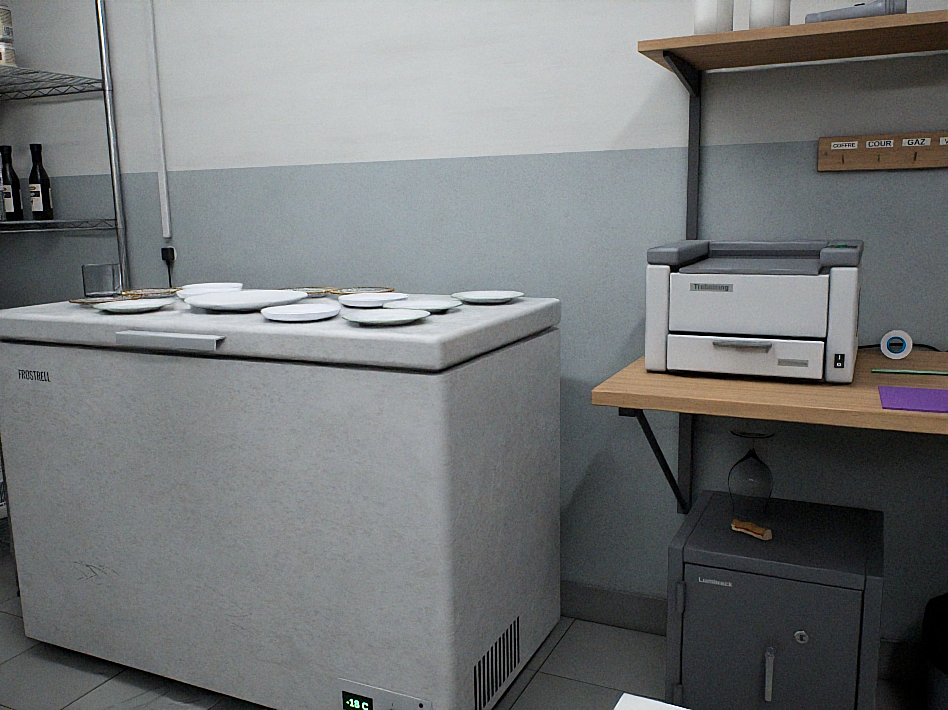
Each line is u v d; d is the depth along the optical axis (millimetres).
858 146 1750
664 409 1419
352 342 1521
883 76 1725
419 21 2141
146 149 2600
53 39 2688
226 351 1653
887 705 1825
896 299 1784
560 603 2241
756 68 1824
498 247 2153
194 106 2493
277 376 1613
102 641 1968
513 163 2098
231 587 1760
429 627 1560
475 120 2122
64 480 1929
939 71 1682
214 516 1746
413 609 1569
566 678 1957
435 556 1528
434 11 2119
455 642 1571
